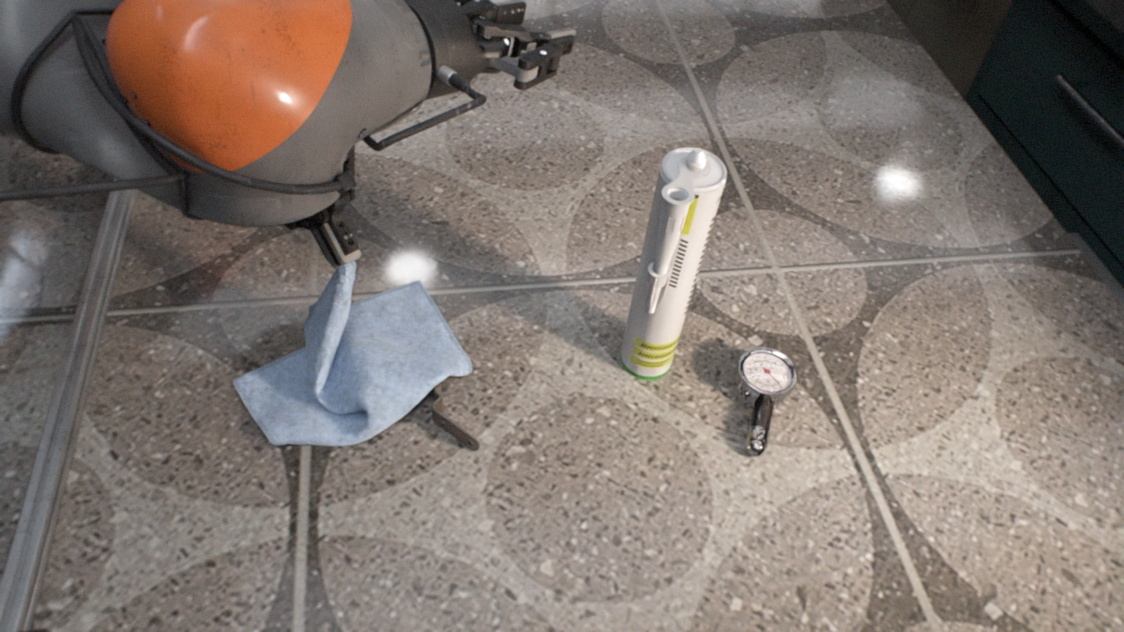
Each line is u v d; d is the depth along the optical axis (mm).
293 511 659
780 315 840
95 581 608
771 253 898
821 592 651
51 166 895
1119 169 1202
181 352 749
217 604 606
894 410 774
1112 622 654
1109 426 782
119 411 704
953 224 955
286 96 489
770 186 972
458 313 806
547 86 1067
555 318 812
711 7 1234
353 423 708
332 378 731
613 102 1056
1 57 515
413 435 713
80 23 517
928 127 1079
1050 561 684
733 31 1194
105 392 715
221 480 671
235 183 516
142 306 780
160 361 741
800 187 976
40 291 781
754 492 705
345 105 528
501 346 784
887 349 822
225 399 721
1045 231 962
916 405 780
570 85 1073
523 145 984
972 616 648
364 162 940
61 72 534
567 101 1049
